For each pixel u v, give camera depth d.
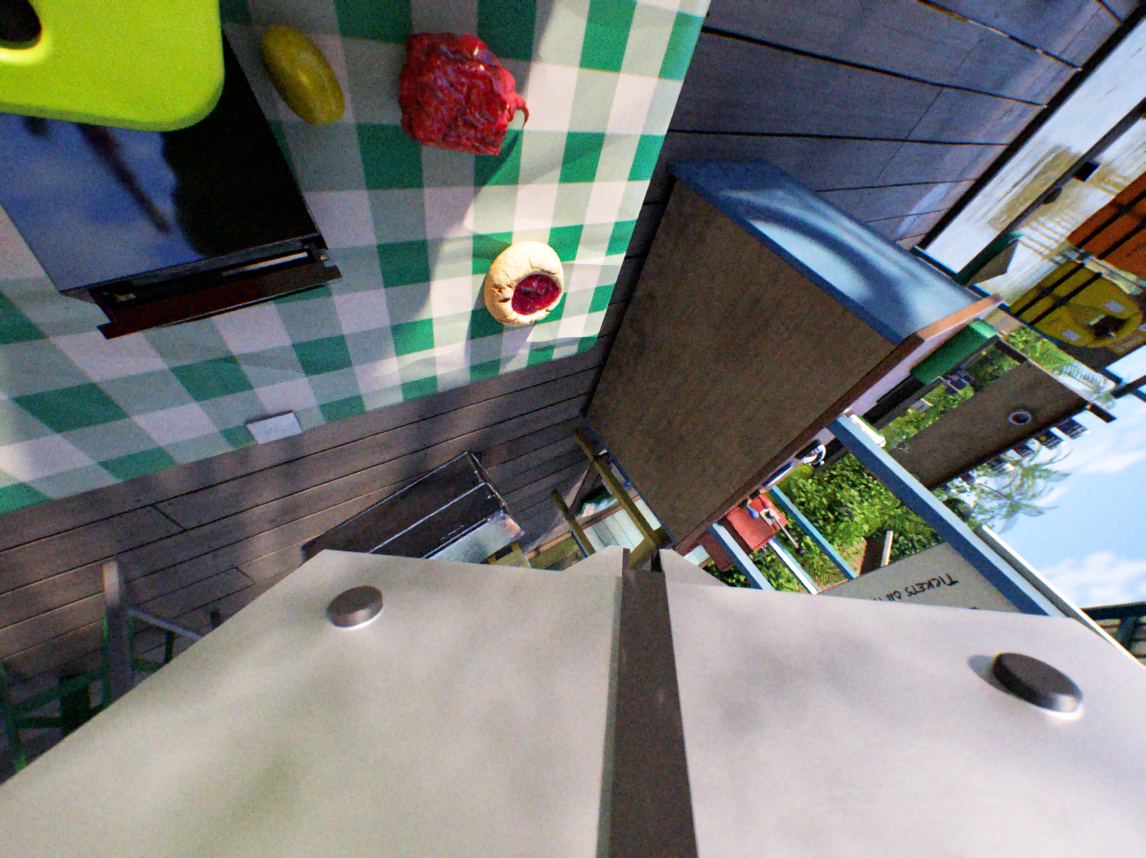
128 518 1.122
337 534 1.685
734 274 1.128
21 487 0.194
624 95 0.208
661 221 1.274
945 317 0.917
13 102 0.057
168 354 0.185
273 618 0.050
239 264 0.128
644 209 1.288
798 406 1.098
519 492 2.509
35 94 0.058
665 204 1.322
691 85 1.049
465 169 0.194
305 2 0.129
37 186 0.102
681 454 1.550
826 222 1.173
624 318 1.567
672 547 2.143
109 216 0.108
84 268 0.107
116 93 0.061
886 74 1.426
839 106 1.414
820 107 1.367
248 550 1.511
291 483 1.364
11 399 0.166
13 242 0.134
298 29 0.133
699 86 1.063
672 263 1.292
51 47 0.056
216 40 0.063
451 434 1.650
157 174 0.111
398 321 0.237
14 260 0.137
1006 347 2.793
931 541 20.140
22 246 0.136
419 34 0.144
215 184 0.116
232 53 0.115
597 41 0.182
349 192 0.175
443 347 0.271
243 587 1.678
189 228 0.115
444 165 0.187
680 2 0.188
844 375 0.976
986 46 1.616
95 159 0.106
